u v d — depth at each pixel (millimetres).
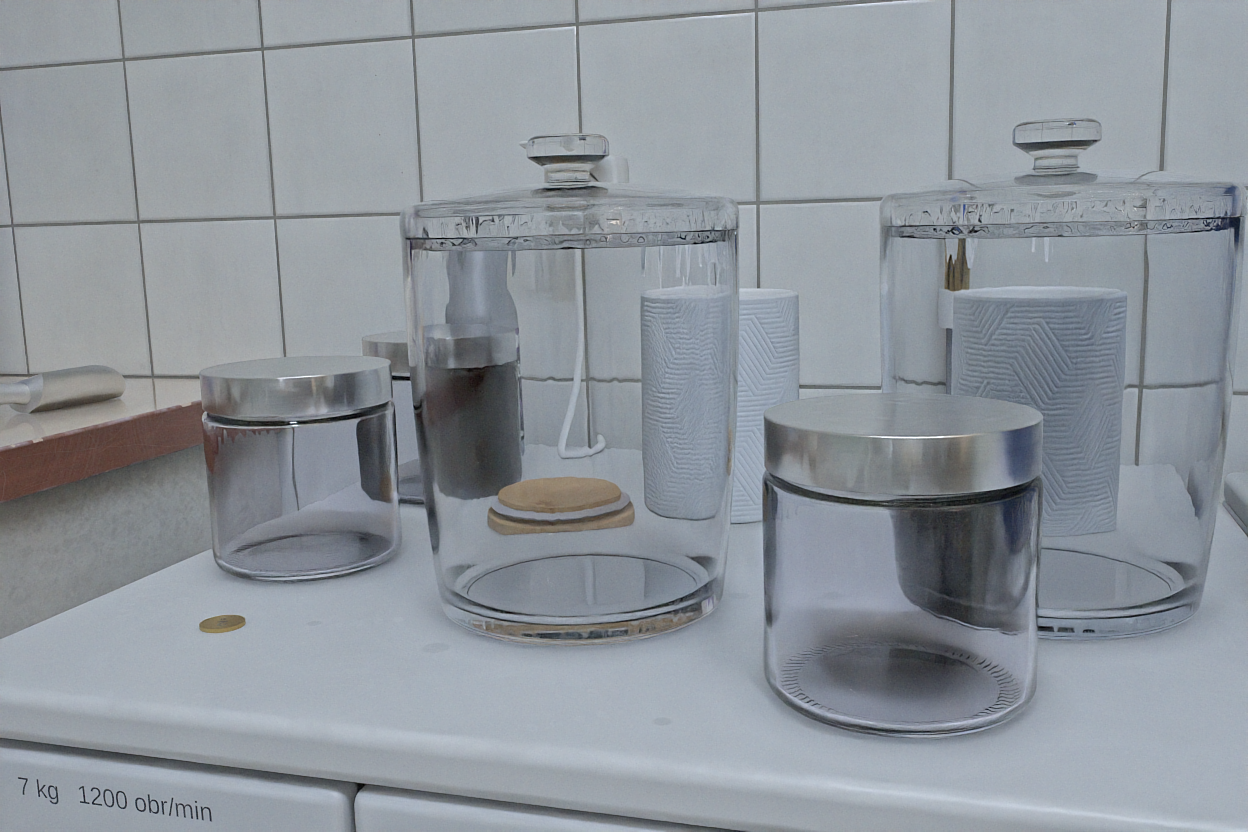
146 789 489
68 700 496
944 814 392
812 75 939
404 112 1045
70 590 891
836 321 965
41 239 1181
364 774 457
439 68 1029
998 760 415
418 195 1055
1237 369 885
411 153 1050
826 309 966
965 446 410
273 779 476
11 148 1173
